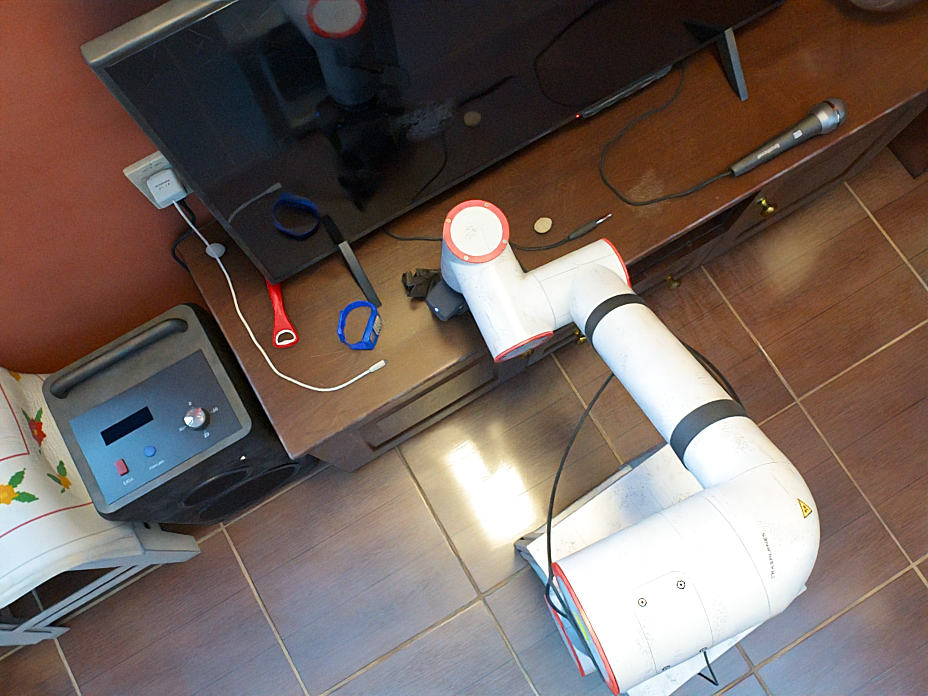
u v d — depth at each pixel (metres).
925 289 1.781
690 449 0.708
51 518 1.166
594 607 0.589
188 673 1.619
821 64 1.294
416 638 1.627
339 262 1.229
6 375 1.244
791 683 1.592
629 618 0.584
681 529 0.614
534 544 1.209
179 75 0.674
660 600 0.586
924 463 1.690
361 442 1.403
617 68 1.133
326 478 1.707
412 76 0.867
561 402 1.736
